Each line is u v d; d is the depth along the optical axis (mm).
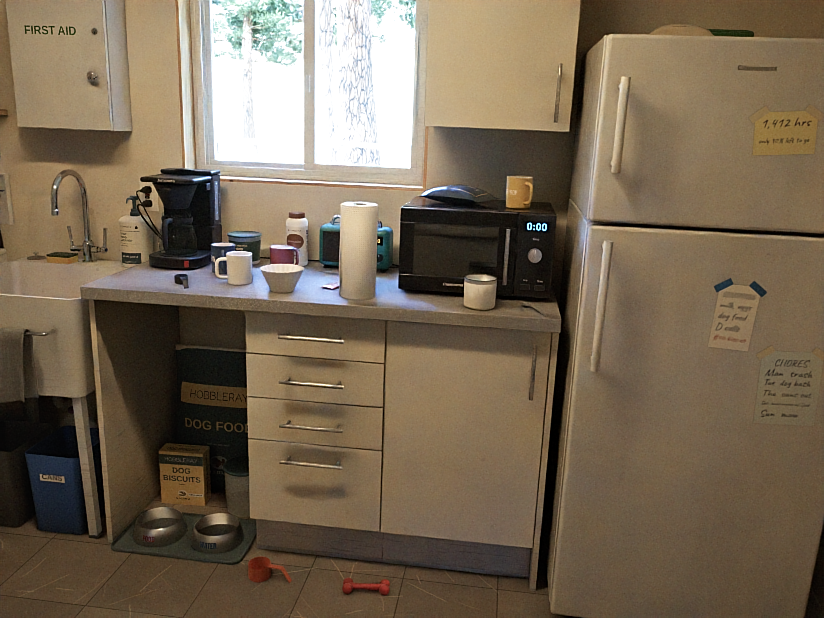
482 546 2360
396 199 2637
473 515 2265
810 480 1926
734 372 1881
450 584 2320
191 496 2718
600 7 2389
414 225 2208
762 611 2038
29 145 2773
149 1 2579
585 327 1904
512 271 2201
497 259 2198
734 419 1912
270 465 2316
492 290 2091
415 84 2607
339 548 2434
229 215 2736
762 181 1757
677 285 1846
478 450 2208
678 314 1863
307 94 2688
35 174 2799
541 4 2123
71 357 2307
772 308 1828
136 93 2667
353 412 2232
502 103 2206
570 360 2061
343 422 2245
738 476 1950
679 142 1760
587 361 1926
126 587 2246
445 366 2155
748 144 1741
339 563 2407
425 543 2386
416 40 2590
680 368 1898
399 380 2185
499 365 2132
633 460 1978
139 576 2301
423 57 2593
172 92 2649
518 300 2235
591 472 2003
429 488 2262
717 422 1920
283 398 2252
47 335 2239
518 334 2101
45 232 2854
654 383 1917
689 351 1883
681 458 1958
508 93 2197
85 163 2761
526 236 2169
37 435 2582
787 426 1898
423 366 2164
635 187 1800
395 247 2682
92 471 2449
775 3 2319
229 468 2653
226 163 2829
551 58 2156
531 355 2111
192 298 2166
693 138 1754
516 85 2188
